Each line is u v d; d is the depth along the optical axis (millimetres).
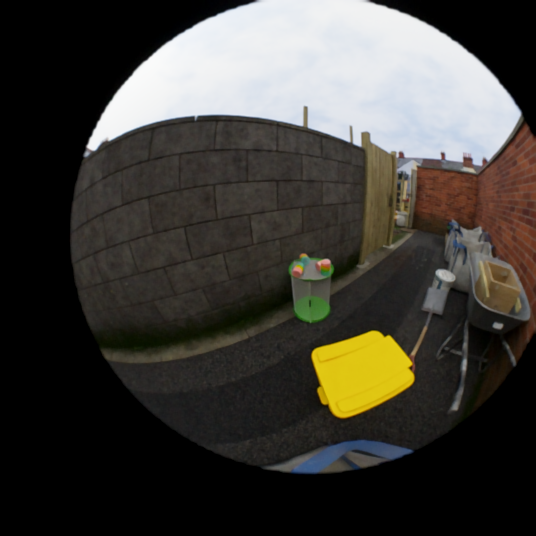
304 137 1081
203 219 770
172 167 552
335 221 1559
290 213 1187
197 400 272
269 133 892
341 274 1878
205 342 777
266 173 973
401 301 1287
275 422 304
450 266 1364
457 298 1089
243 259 1010
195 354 633
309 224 1340
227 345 814
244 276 1040
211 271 863
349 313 1225
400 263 2067
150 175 460
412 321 1004
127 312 357
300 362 764
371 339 546
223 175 788
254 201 971
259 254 1088
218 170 757
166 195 572
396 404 347
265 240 1097
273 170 1000
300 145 1081
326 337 982
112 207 281
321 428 278
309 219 1327
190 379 408
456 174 2620
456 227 1681
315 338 975
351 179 1583
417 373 519
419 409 233
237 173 844
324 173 1313
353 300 1394
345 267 1899
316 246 1463
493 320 272
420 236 3328
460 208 2768
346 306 1318
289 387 569
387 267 1985
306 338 975
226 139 722
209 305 877
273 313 1228
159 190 531
